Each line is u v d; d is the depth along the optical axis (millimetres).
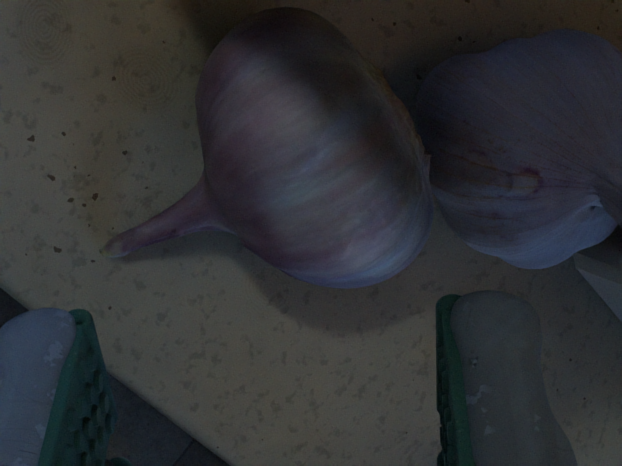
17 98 251
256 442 299
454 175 270
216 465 1378
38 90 253
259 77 232
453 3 298
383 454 319
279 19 239
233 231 254
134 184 268
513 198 269
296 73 231
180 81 268
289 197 233
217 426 293
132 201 269
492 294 162
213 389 290
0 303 1211
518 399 149
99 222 266
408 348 315
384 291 307
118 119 263
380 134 236
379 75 247
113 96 261
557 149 266
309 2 279
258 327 292
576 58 275
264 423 299
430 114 273
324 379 304
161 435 1335
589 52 276
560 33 284
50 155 257
